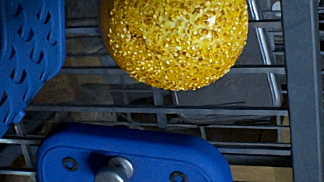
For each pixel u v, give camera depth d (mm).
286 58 304
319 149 323
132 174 345
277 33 684
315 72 303
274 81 696
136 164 344
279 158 761
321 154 326
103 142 346
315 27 294
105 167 331
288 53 303
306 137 322
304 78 306
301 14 291
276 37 941
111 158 345
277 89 700
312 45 297
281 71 307
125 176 330
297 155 328
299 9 290
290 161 758
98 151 348
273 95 703
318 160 326
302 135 322
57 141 356
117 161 343
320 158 326
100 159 351
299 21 293
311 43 296
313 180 333
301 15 291
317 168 328
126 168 343
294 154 329
